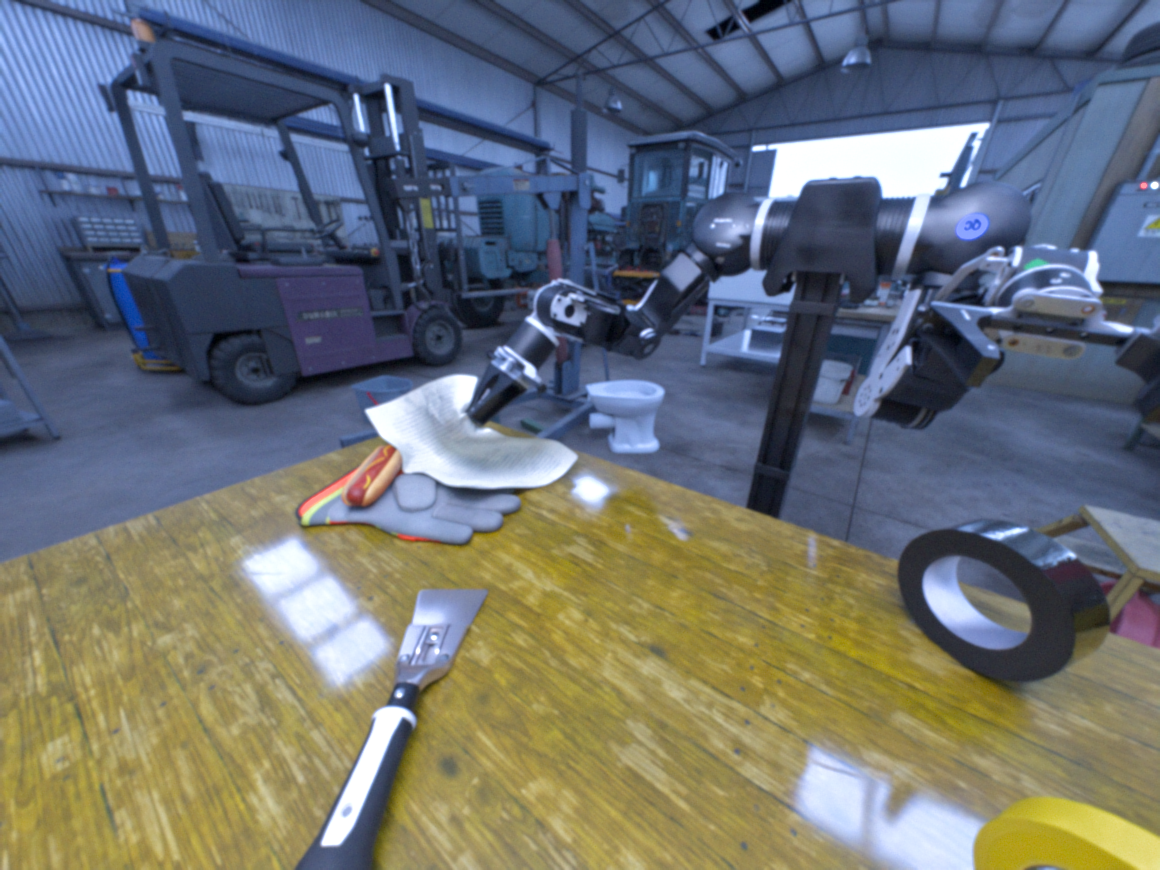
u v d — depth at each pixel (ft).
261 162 21.362
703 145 24.177
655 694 1.078
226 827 0.807
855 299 1.838
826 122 39.930
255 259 10.382
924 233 1.658
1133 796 0.903
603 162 43.314
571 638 1.225
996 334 1.333
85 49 16.247
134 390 10.763
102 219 17.045
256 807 0.837
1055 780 0.926
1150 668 1.195
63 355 13.623
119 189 17.847
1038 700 1.096
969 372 1.002
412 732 0.975
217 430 8.683
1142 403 0.865
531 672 1.123
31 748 0.920
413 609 1.304
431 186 5.654
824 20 32.157
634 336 2.214
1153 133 10.570
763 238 1.979
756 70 38.040
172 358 9.517
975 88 33.933
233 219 9.716
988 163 34.917
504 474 2.088
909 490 7.315
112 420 8.980
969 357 1.020
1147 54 10.952
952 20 30.716
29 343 14.943
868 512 6.634
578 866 0.772
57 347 14.549
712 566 1.528
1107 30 27.626
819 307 1.991
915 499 7.043
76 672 1.082
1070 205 11.772
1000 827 0.668
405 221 12.572
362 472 1.791
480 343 17.386
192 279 8.390
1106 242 11.249
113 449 7.769
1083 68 30.647
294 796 0.856
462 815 0.836
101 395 10.352
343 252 12.201
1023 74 32.281
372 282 12.444
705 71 36.873
